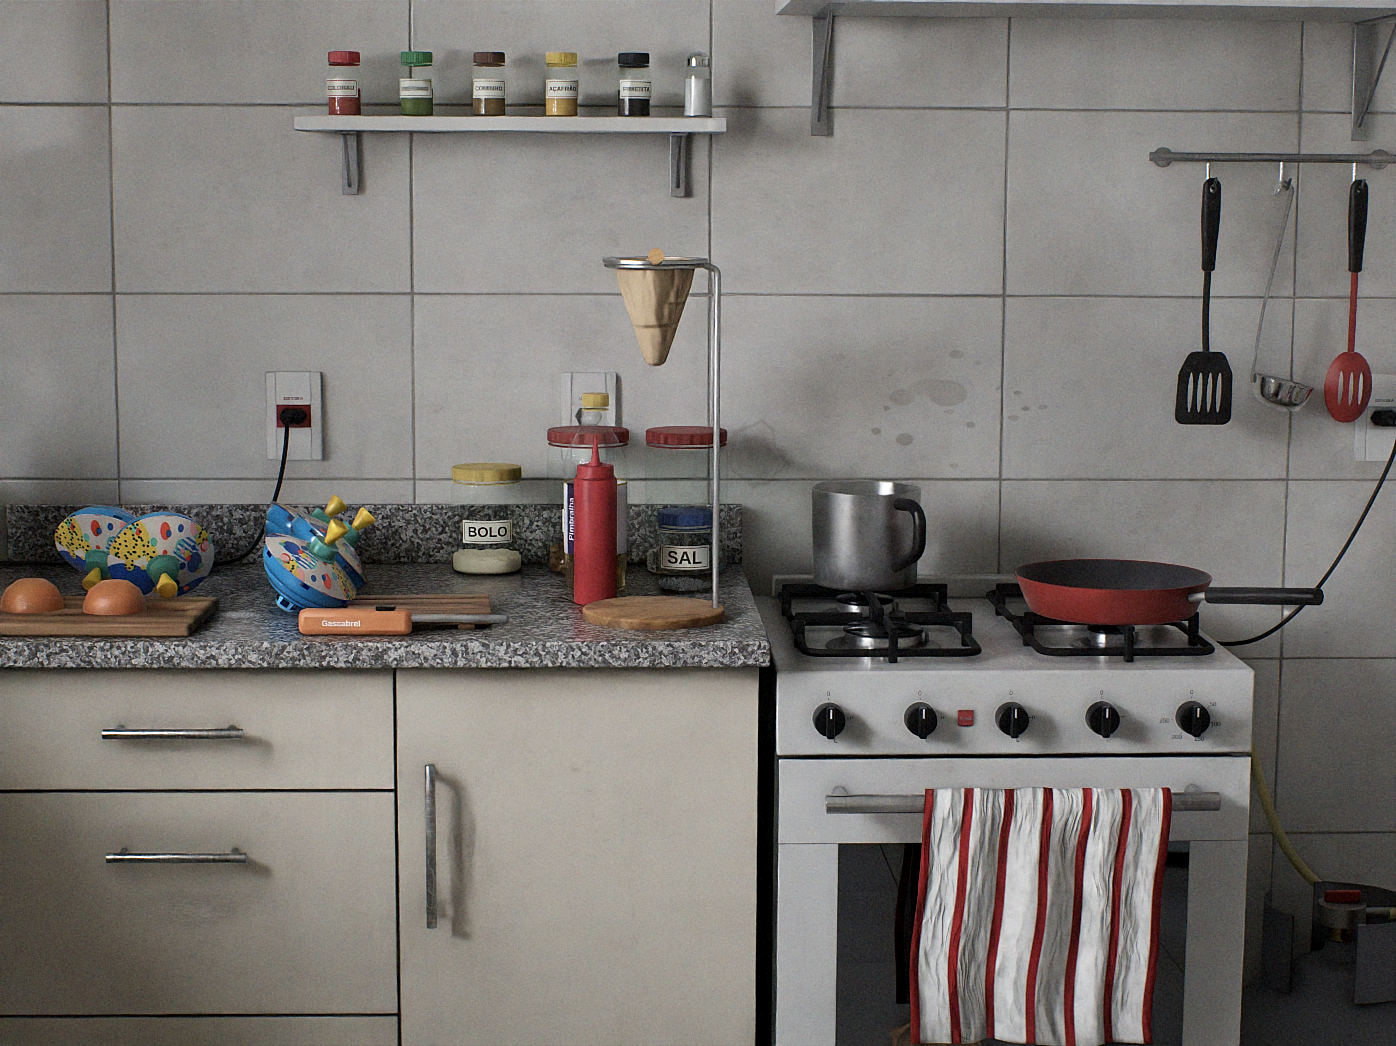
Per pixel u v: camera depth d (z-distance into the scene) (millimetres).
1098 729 2850
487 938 2876
